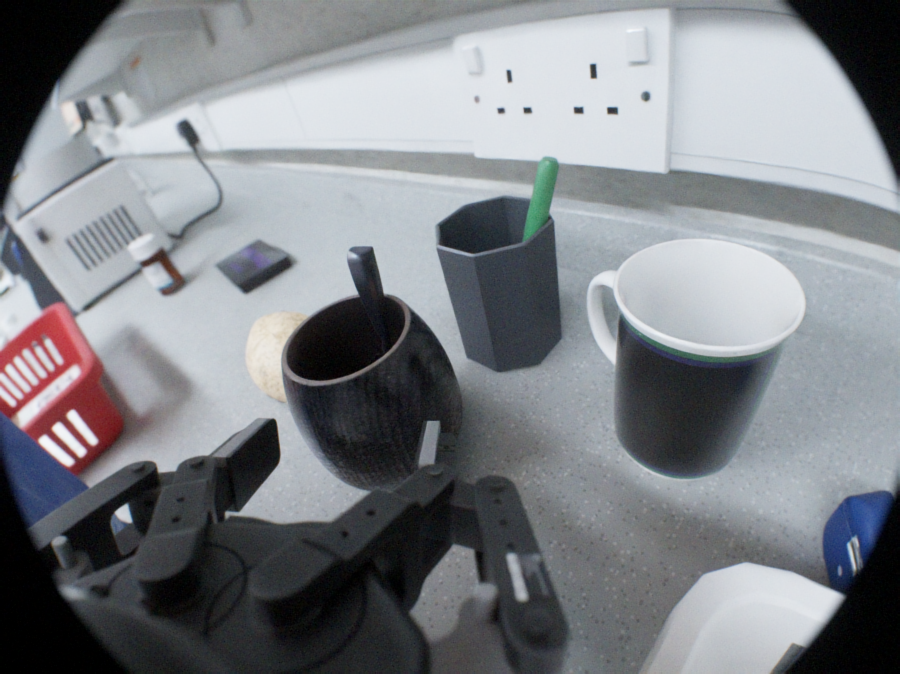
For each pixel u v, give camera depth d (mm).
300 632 70
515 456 243
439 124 335
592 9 206
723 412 165
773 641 110
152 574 70
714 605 106
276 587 70
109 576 77
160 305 523
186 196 983
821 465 192
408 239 492
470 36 256
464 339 298
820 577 155
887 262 208
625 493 212
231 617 72
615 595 177
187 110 672
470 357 309
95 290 588
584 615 174
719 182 259
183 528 88
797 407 221
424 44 293
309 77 407
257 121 542
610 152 245
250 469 148
